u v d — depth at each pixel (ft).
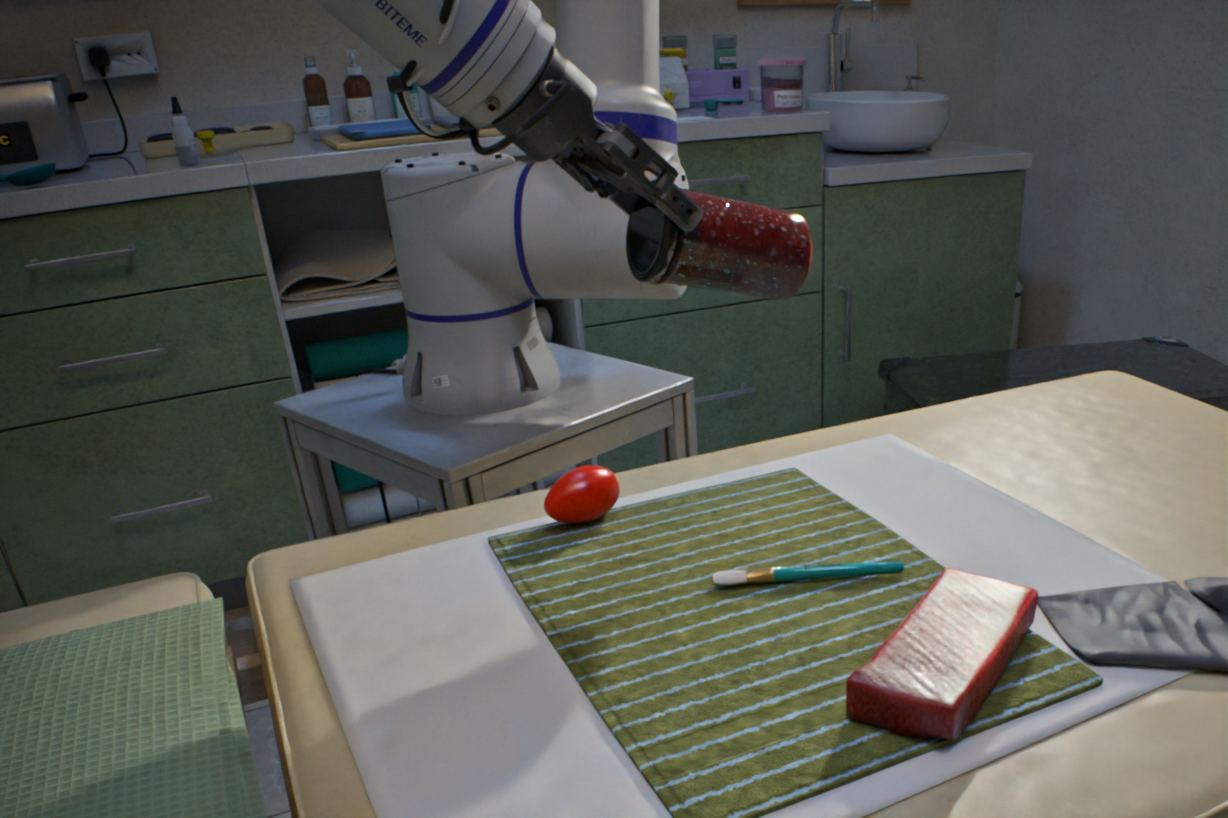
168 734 2.104
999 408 3.905
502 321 4.050
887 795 2.020
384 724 2.243
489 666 2.435
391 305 8.124
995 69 9.745
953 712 2.063
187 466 6.422
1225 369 7.856
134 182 5.552
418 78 2.315
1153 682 2.329
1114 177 8.851
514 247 3.797
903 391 7.630
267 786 5.536
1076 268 9.564
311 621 2.626
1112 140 8.750
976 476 3.351
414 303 3.997
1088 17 8.576
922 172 7.939
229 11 6.727
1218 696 2.285
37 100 5.636
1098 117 8.811
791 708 2.250
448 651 2.494
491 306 3.996
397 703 2.311
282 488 6.777
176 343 6.072
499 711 2.280
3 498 5.972
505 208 3.759
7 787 1.952
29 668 2.322
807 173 7.535
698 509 3.127
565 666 2.430
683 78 7.492
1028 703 2.248
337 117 7.319
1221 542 2.930
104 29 6.426
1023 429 3.710
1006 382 7.605
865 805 1.996
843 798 2.015
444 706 2.299
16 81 5.553
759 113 7.322
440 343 4.030
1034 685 2.306
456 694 2.338
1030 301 10.244
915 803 2.006
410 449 3.808
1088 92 8.826
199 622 2.503
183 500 6.502
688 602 2.650
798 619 2.569
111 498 6.281
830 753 2.114
